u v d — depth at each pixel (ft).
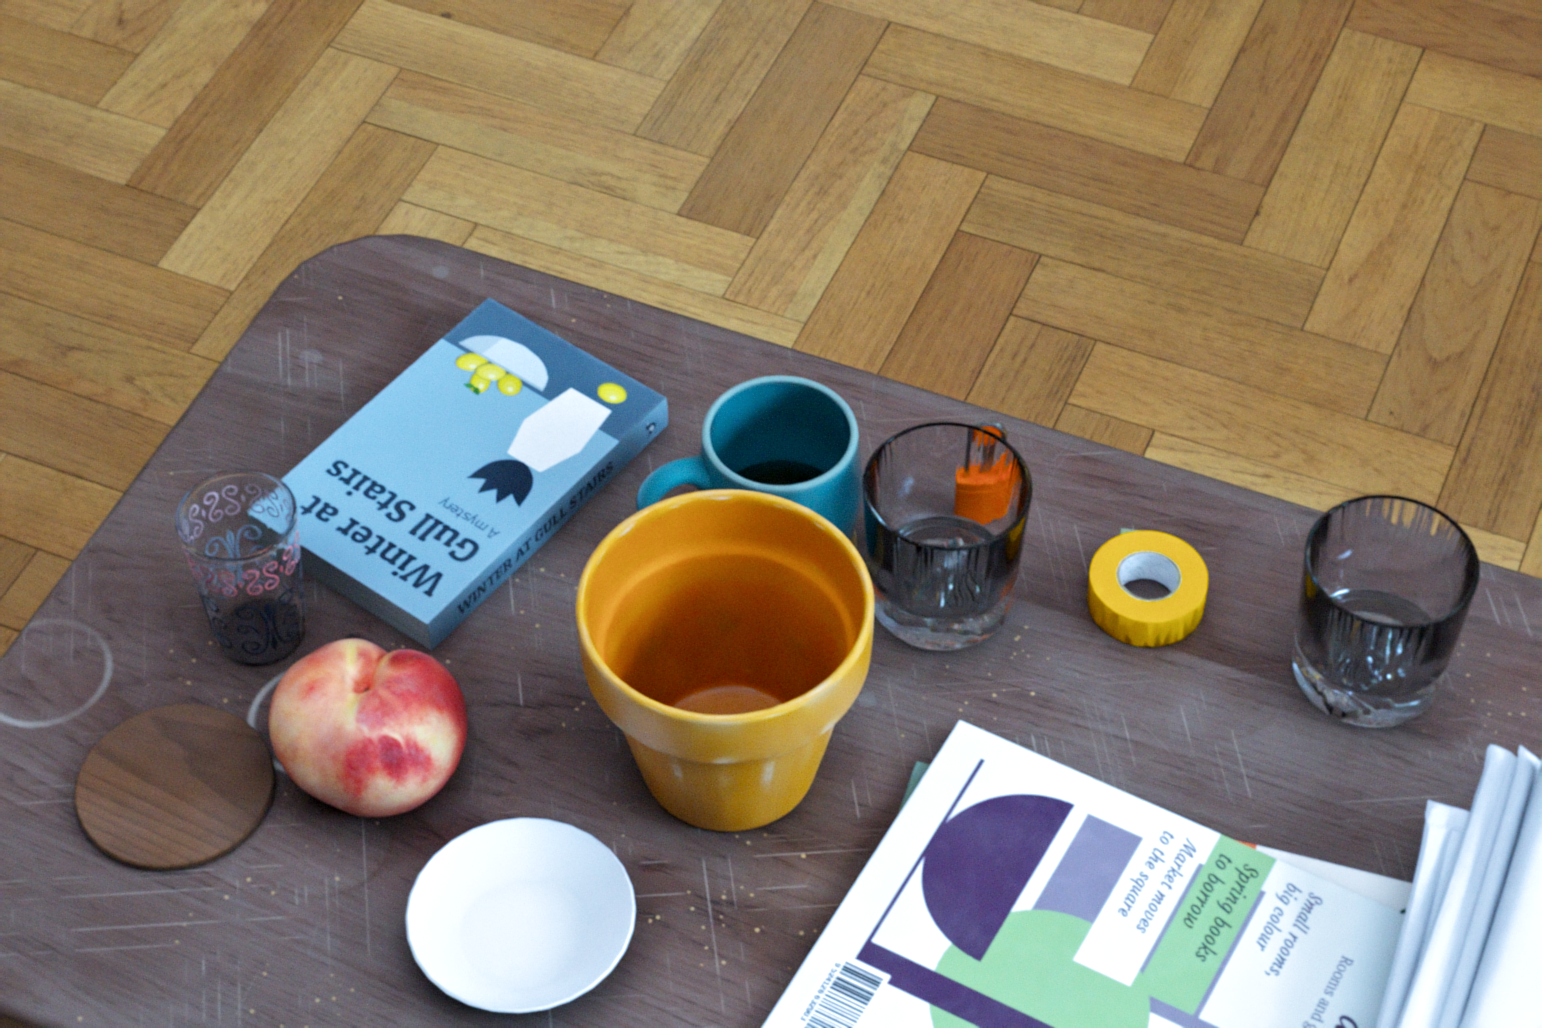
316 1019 4.740
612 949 4.749
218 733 5.074
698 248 7.783
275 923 4.855
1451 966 4.602
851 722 5.102
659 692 5.045
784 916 4.855
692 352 5.656
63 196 7.927
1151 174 7.946
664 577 4.930
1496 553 7.109
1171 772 5.030
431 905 4.814
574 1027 4.727
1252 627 5.225
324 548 5.259
